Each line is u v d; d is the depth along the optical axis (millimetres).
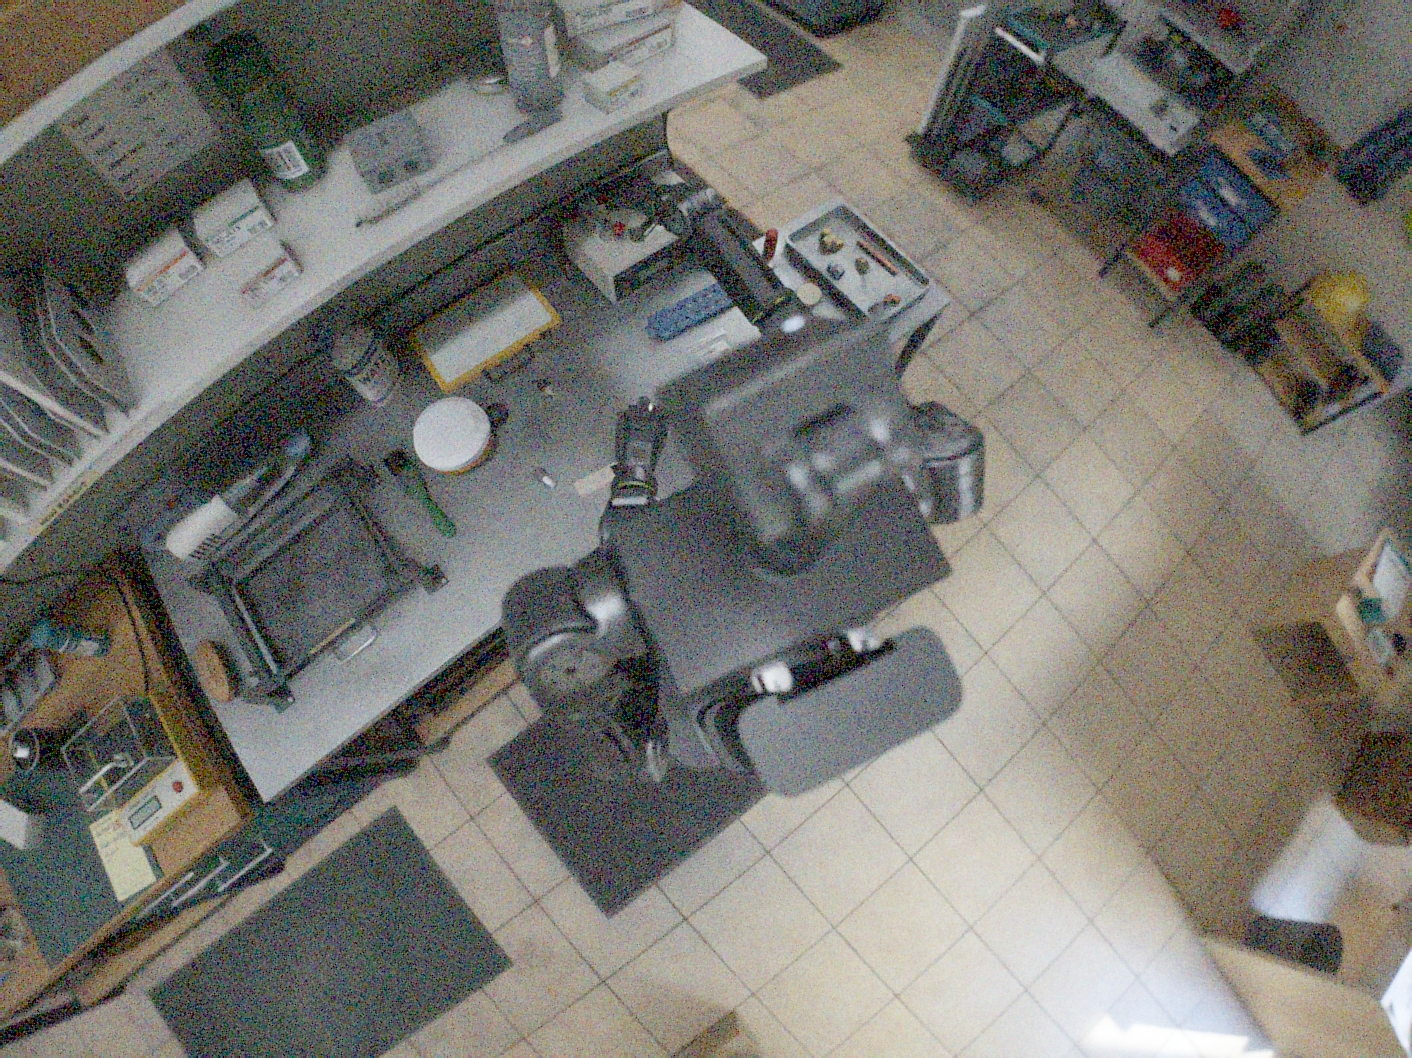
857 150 2420
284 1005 1440
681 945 1593
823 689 523
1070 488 2042
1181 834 1735
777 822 1703
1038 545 1977
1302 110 1605
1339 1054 1176
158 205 606
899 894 1661
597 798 1689
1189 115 1695
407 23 648
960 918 1646
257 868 1401
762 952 1599
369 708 925
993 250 2313
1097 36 1658
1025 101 1790
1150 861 1709
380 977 1498
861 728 516
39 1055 1246
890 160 2416
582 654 536
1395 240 1598
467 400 991
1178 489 2075
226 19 492
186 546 897
